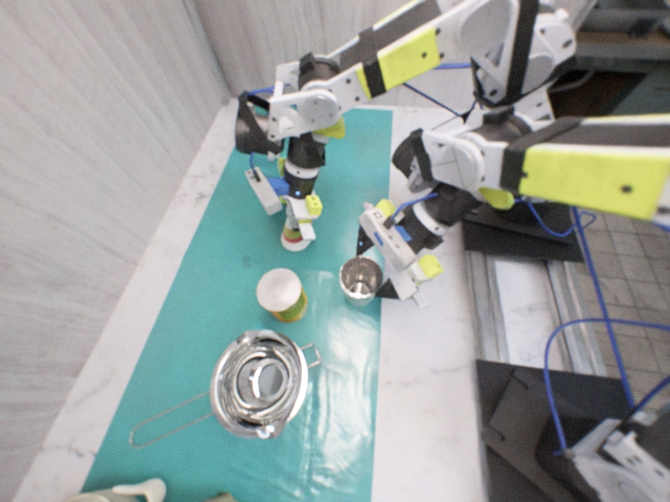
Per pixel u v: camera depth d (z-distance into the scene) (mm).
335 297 540
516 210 517
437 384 462
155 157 611
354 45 311
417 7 279
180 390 472
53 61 402
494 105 323
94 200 484
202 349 503
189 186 699
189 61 687
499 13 235
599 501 296
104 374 490
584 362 434
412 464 412
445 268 563
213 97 804
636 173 149
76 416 460
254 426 387
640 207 154
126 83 522
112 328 530
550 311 510
